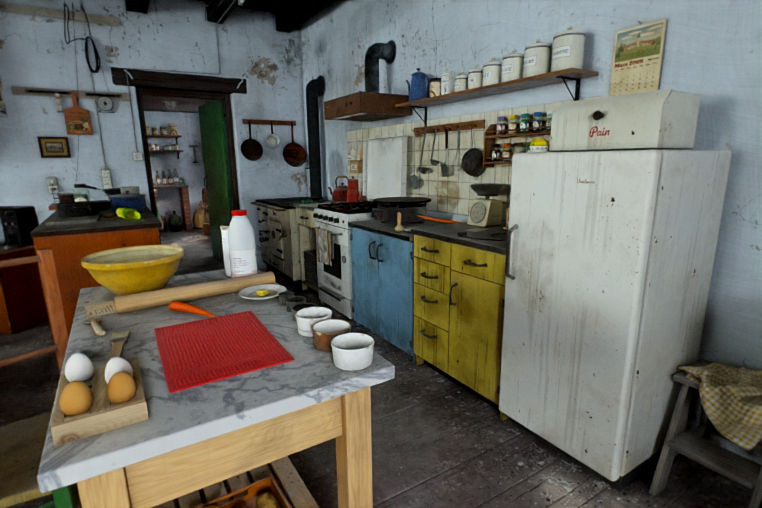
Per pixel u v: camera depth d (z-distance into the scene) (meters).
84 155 3.929
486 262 1.975
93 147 3.954
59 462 0.597
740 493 1.589
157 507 1.281
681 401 1.567
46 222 2.505
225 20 4.341
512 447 1.860
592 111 1.553
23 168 3.717
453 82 2.678
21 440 1.246
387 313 2.798
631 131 1.452
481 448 1.854
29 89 3.627
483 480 1.670
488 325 2.016
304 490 1.339
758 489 1.356
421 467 1.743
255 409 0.722
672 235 1.411
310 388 0.783
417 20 3.034
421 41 3.020
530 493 1.601
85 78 3.831
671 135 1.433
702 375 1.500
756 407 1.369
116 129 4.021
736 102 1.569
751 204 1.570
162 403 0.740
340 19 3.950
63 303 2.394
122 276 1.249
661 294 1.446
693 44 1.658
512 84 2.181
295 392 0.770
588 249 1.485
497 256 1.912
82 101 3.849
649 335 1.454
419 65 3.071
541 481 1.660
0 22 3.479
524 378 1.807
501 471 1.718
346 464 0.907
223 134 4.730
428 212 3.205
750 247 1.588
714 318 1.716
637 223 1.333
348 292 3.215
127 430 0.666
